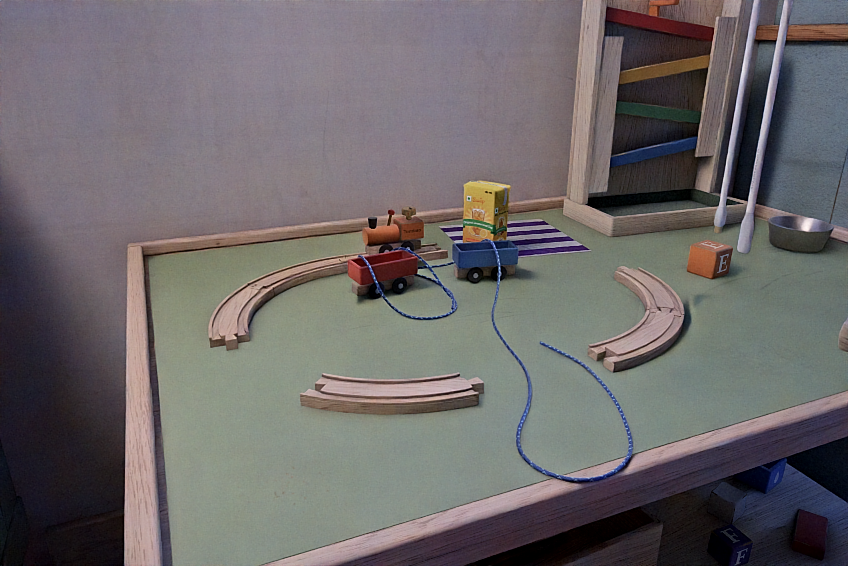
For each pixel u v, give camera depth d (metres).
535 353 0.652
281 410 0.553
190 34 0.887
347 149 1.030
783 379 0.603
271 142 0.980
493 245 0.822
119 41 0.857
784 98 1.249
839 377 0.607
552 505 0.456
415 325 0.715
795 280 0.847
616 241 1.007
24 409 0.971
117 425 1.036
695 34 1.060
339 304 0.771
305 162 1.011
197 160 0.947
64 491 1.039
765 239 1.017
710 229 1.069
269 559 0.396
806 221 1.004
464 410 0.553
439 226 1.082
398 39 1.002
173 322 0.722
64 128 0.866
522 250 0.962
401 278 0.796
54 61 0.836
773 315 0.741
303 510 0.437
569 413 0.549
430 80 1.045
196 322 0.722
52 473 1.021
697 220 1.072
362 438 0.515
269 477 0.469
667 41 1.083
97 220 0.922
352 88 1.000
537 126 1.153
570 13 1.103
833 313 0.746
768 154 1.299
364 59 0.992
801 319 0.731
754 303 0.774
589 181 1.082
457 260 0.823
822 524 0.948
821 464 1.290
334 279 0.850
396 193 1.089
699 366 0.627
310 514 0.433
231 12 0.898
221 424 0.533
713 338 0.685
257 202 1.003
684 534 0.957
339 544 0.408
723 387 0.590
